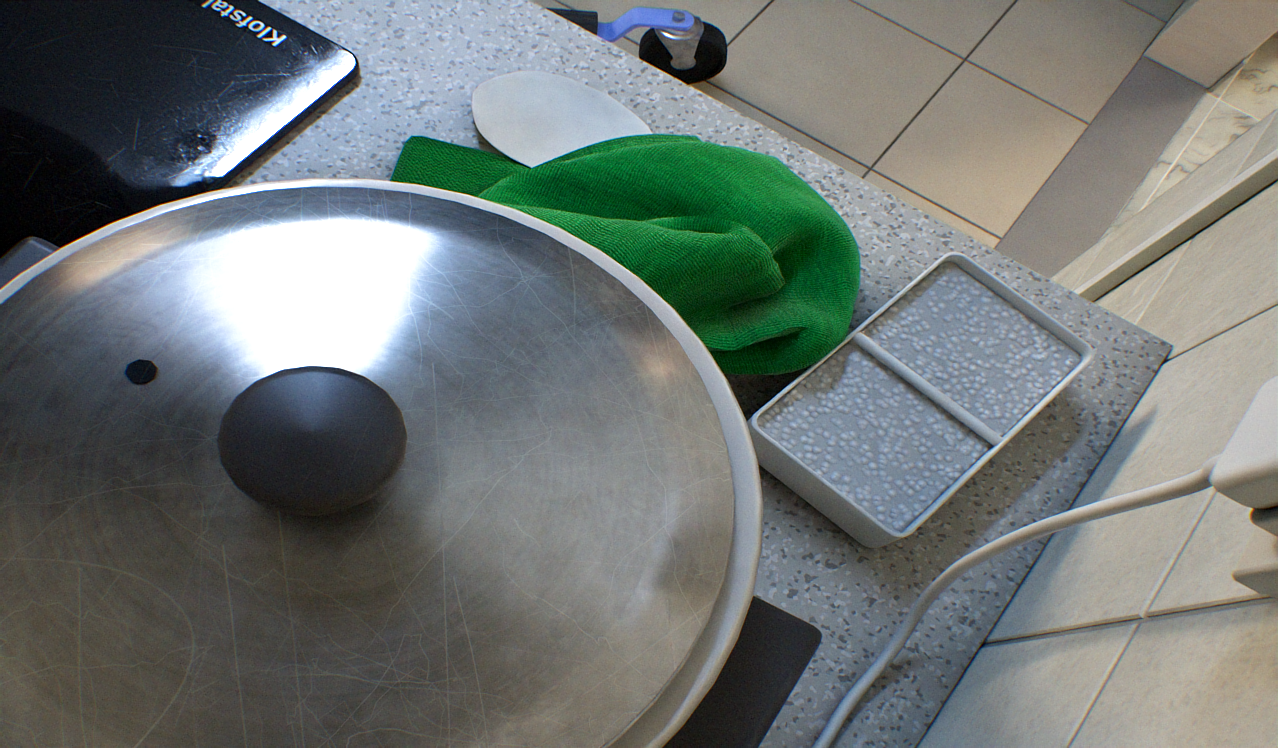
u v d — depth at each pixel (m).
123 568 0.275
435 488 0.288
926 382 0.510
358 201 0.337
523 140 0.567
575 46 0.601
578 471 0.301
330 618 0.275
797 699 0.481
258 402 0.261
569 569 0.292
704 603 0.308
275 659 0.272
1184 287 0.638
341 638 0.275
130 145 0.535
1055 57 1.791
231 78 0.557
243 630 0.272
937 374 0.520
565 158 0.548
